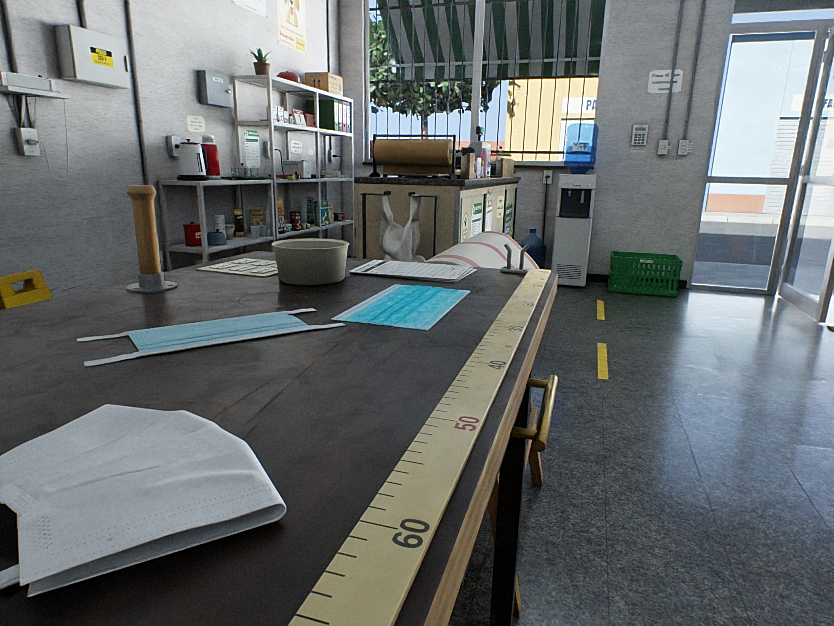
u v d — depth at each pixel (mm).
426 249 2872
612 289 4722
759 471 1914
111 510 205
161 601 181
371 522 217
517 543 853
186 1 3376
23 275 2127
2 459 240
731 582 1389
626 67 4655
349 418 315
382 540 207
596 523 1611
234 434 294
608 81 4722
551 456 1984
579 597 1330
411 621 175
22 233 2542
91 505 207
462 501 239
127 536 192
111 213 3002
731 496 1761
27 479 219
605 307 4192
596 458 1977
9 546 205
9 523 218
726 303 4408
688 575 1410
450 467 258
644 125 4700
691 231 4813
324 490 245
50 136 2625
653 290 4624
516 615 1263
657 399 2505
